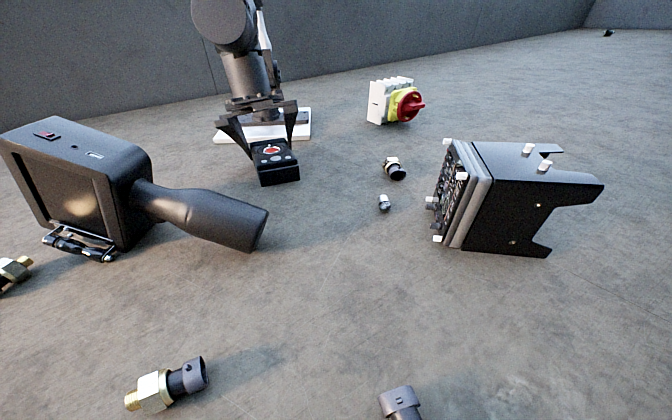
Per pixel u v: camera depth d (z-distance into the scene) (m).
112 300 0.276
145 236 0.353
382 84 0.574
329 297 0.267
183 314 0.259
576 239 0.315
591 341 0.223
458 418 0.186
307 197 0.408
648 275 0.271
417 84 0.917
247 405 0.198
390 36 1.176
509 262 0.292
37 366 0.226
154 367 0.222
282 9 0.891
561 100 0.717
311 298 0.267
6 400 0.207
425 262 0.297
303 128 0.600
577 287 0.264
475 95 0.787
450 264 0.293
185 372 0.196
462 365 0.213
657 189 0.385
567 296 0.257
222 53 0.362
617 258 0.290
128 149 0.280
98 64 0.724
